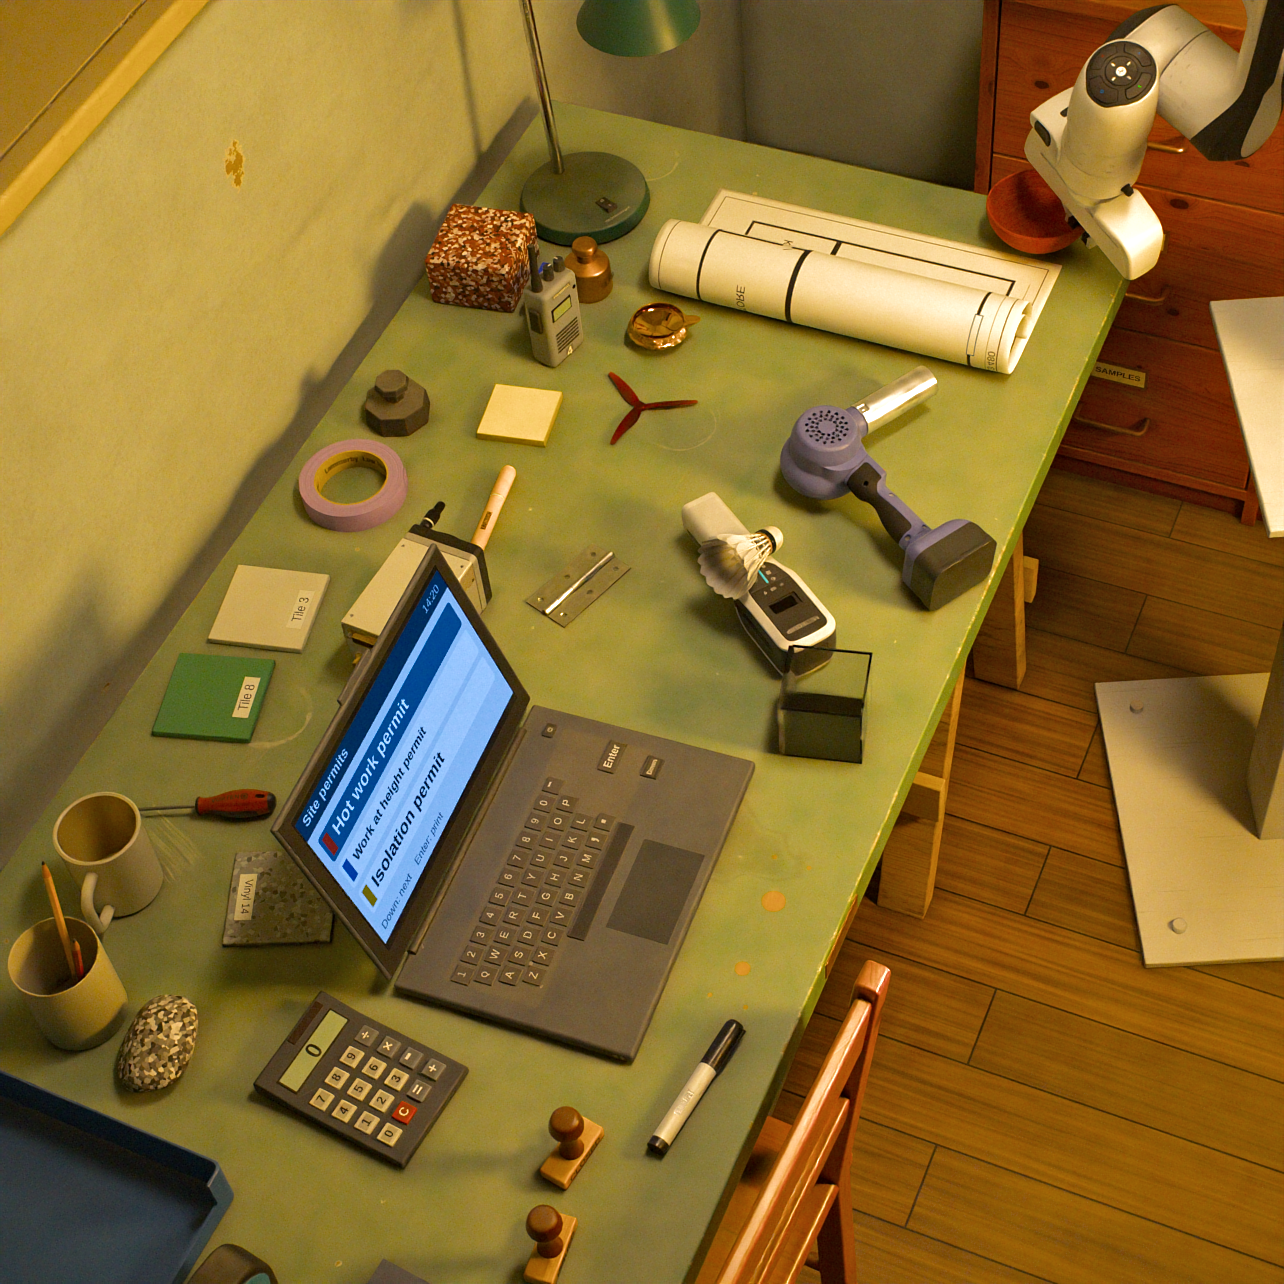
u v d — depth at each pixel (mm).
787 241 2564
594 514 2321
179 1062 1921
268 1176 1878
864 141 3536
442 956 1983
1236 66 2185
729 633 2209
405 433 2407
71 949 1848
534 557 2290
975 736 3043
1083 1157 2650
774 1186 1756
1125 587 3188
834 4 3356
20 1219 1866
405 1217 1847
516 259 2494
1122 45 2200
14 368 1964
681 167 2660
